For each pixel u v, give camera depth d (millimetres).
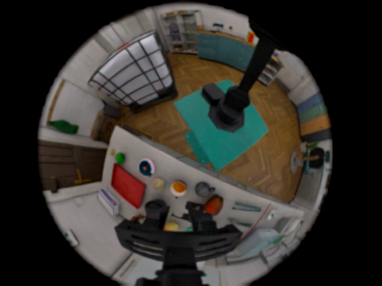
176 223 345
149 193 376
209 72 1308
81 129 827
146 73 693
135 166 396
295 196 653
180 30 565
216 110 381
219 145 383
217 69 1287
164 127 1347
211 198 305
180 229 339
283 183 912
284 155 962
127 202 395
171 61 1489
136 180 358
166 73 819
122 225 53
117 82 624
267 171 1035
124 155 412
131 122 1467
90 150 835
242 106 254
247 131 365
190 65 1389
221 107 312
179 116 1323
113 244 149
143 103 1348
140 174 389
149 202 300
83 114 751
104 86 554
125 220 65
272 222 234
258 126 354
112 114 1385
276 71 466
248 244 196
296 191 702
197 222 116
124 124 1496
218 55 1024
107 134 1476
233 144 373
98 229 166
